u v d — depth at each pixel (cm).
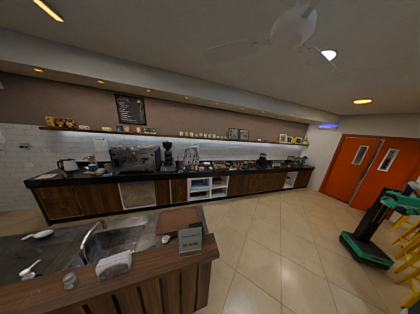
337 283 150.2
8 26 110.1
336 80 148.0
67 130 186.2
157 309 89.2
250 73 152.4
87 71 141.4
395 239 230.9
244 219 243.2
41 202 173.0
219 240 191.9
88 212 199.5
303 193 381.8
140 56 138.5
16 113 174.8
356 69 121.7
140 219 116.1
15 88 167.1
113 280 58.6
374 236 233.1
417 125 246.0
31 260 75.2
